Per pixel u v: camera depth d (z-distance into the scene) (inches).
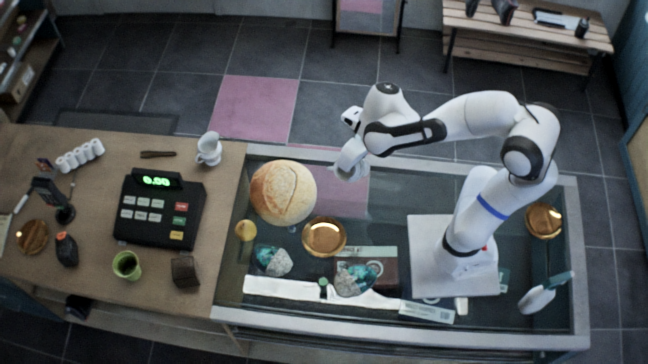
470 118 47.58
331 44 139.93
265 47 141.24
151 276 68.01
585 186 116.78
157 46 143.04
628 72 122.49
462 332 63.36
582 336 61.93
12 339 98.65
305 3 142.40
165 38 144.65
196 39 143.84
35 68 134.68
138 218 69.79
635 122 108.03
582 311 63.78
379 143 53.91
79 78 137.93
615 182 117.14
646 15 110.63
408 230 70.72
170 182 69.56
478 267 66.73
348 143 60.95
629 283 103.18
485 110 46.31
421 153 122.38
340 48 140.47
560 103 130.17
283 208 69.31
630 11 120.04
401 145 52.58
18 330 99.85
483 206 52.65
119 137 80.18
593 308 100.82
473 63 137.40
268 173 71.59
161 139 79.75
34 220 72.04
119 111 130.72
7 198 74.57
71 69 140.02
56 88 136.39
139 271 67.10
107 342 99.43
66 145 79.68
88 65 140.47
